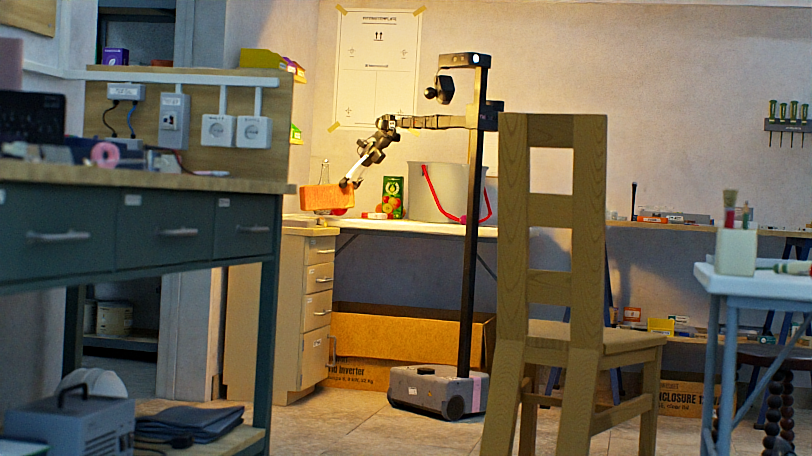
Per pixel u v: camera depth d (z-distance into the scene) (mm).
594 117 2933
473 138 4213
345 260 5371
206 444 2714
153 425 2749
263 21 4624
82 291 3062
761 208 4964
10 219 1686
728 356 2219
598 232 2971
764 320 4968
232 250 2616
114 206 2016
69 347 3049
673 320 4551
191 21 4230
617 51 5086
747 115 4971
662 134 5050
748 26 4964
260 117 2901
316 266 4379
